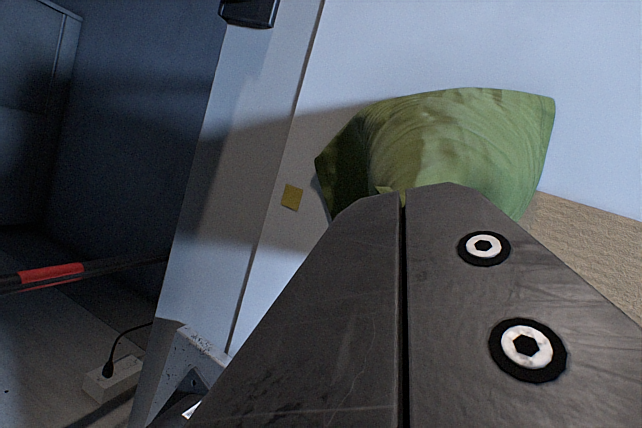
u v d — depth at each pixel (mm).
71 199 1446
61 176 1470
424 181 90
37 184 1458
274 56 296
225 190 314
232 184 312
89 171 1406
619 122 207
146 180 1290
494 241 55
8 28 1230
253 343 55
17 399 735
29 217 1469
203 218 324
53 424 709
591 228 208
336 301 56
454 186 72
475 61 236
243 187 307
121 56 1340
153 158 1278
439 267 55
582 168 213
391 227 67
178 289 334
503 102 199
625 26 206
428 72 247
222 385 50
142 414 351
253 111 304
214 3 1177
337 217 78
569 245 212
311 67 281
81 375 849
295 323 56
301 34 287
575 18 215
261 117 301
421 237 62
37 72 1349
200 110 1198
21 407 721
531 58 224
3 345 858
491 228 58
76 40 1426
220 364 294
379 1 260
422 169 96
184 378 303
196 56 1205
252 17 295
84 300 1142
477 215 62
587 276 209
